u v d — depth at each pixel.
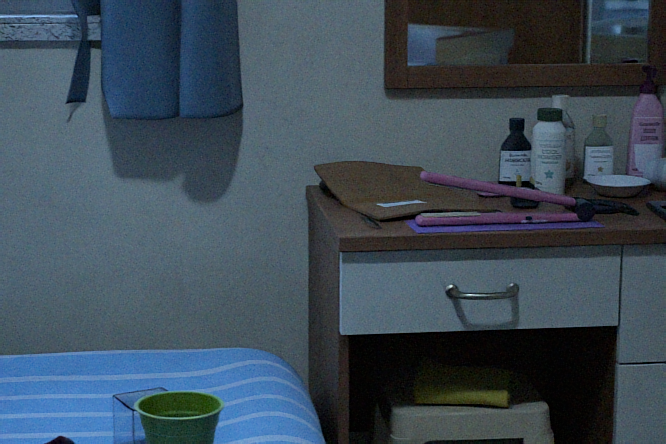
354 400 2.950
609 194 2.757
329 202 2.713
